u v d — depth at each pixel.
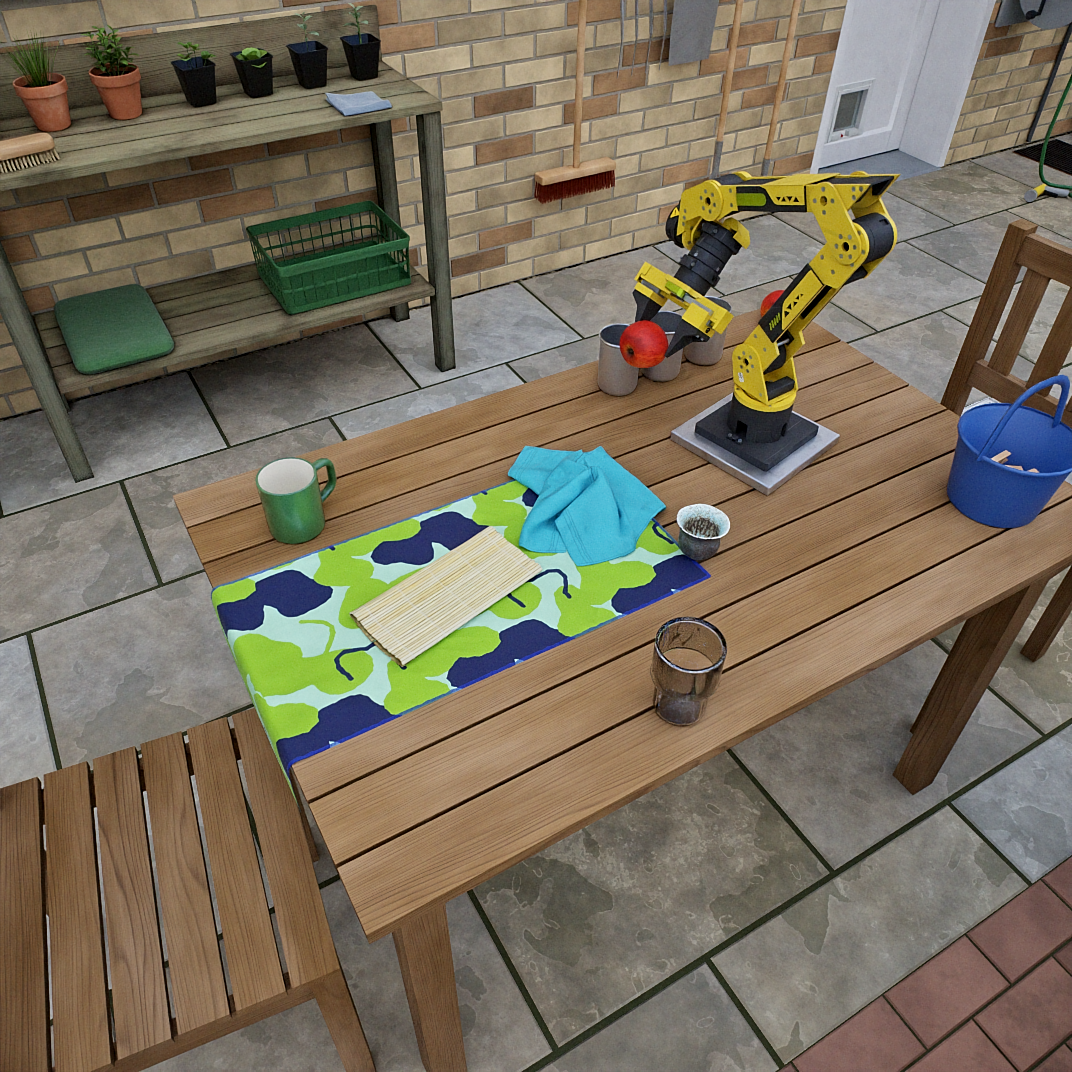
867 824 1.777
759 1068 1.463
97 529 2.367
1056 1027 1.511
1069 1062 1.474
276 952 1.149
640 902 1.659
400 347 3.024
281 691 1.097
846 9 3.384
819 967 1.578
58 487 2.486
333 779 1.012
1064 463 1.306
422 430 1.484
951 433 1.493
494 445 1.457
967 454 1.290
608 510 1.292
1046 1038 1.499
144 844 1.253
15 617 2.143
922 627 1.185
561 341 3.062
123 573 2.252
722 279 3.394
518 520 1.326
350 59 2.463
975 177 4.124
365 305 2.629
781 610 1.204
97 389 2.802
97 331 2.440
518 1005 1.528
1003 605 1.461
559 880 1.688
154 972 1.130
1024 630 2.148
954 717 1.645
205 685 2.005
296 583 1.229
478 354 2.998
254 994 1.112
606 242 3.472
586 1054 1.475
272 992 1.114
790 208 1.182
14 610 2.159
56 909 1.186
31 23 2.175
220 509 1.338
